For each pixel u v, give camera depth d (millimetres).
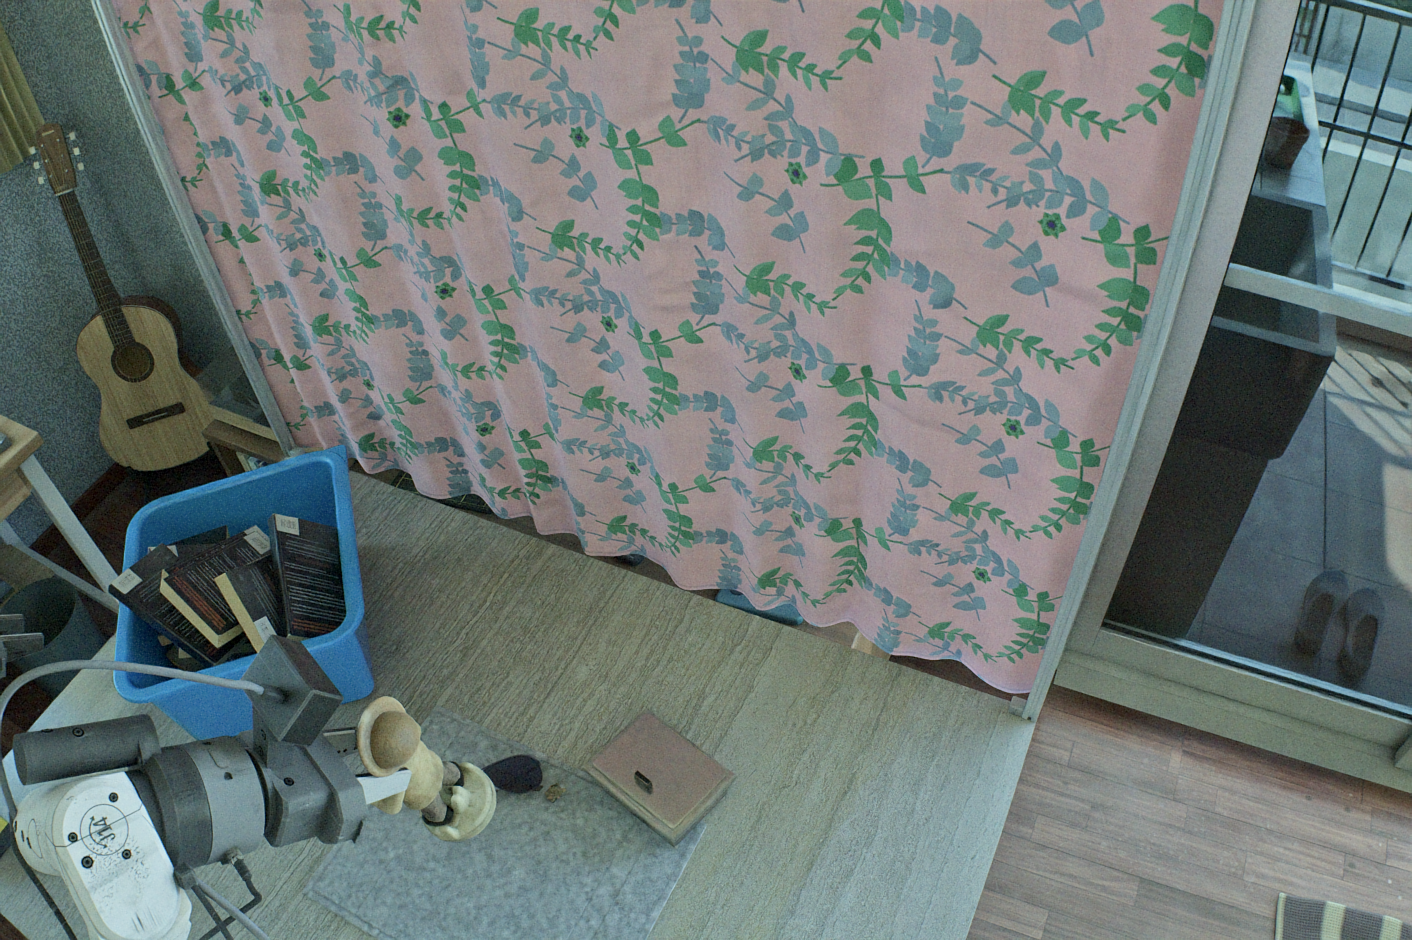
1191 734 2001
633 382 1219
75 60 2103
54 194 2293
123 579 1167
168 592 1161
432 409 1471
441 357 1363
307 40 1049
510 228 1105
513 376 1305
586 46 905
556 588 1459
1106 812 1897
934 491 1105
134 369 2504
